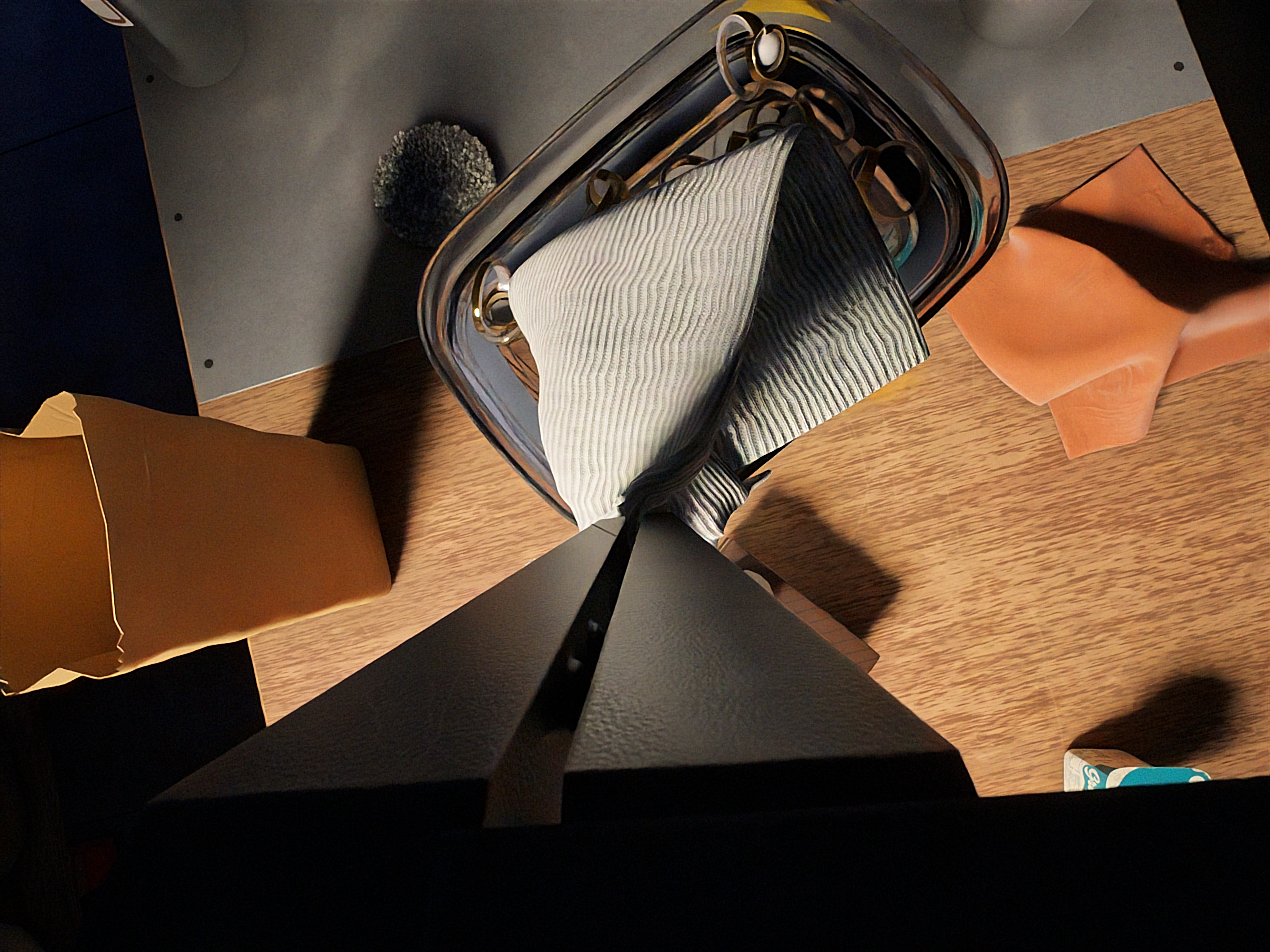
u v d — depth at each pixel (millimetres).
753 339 138
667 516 113
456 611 57
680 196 118
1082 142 382
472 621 53
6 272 1394
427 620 398
